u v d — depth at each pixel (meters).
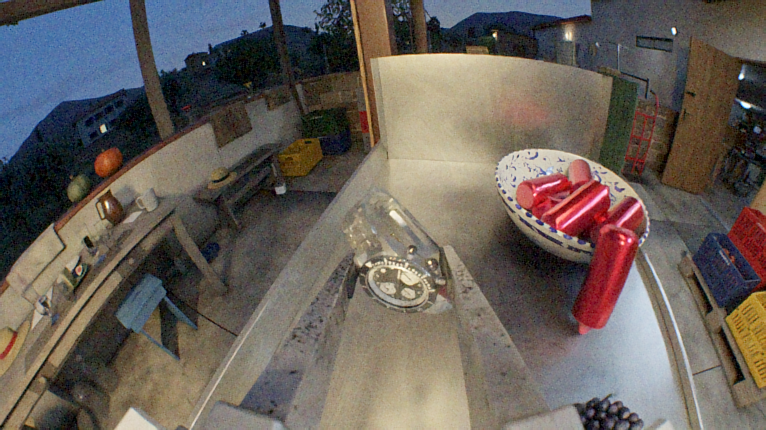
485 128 0.584
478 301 0.084
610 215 0.253
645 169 1.980
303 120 2.971
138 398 0.719
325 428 0.198
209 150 1.944
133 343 1.048
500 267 0.353
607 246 0.188
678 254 0.900
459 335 0.087
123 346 1.005
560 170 0.458
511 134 0.566
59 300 0.457
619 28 2.337
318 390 0.066
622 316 0.213
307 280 0.362
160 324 1.221
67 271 0.528
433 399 0.216
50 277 0.551
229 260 1.740
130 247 0.795
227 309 1.351
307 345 0.071
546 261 0.340
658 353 0.135
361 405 0.221
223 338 1.171
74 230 0.775
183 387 0.869
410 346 0.277
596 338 0.208
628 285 0.246
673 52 1.153
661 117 1.523
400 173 0.644
